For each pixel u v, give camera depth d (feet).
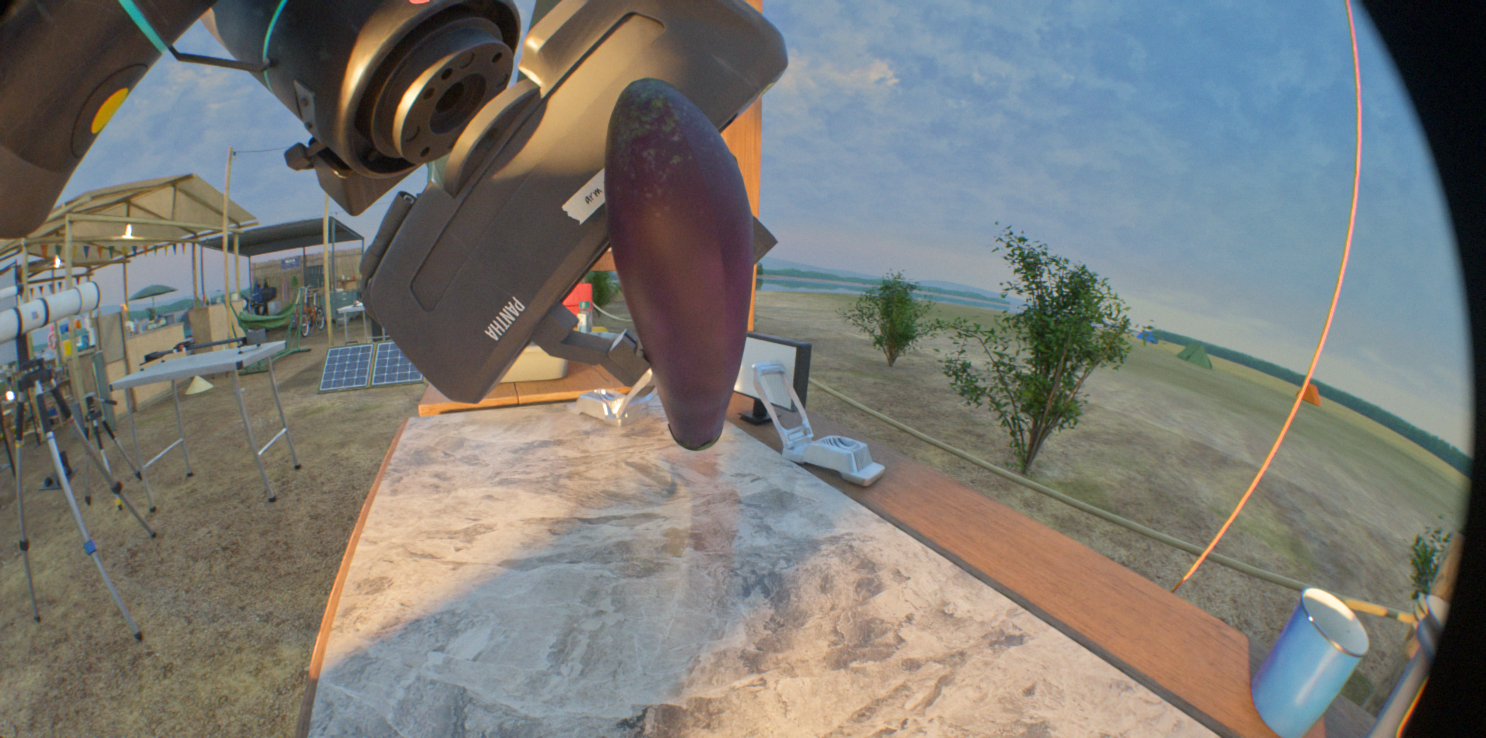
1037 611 0.855
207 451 6.428
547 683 0.718
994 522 1.296
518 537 1.183
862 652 0.808
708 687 0.737
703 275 0.417
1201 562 3.756
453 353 0.561
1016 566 1.049
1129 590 0.834
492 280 0.520
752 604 0.972
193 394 10.430
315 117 0.356
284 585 3.651
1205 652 0.507
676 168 0.345
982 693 0.649
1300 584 0.570
